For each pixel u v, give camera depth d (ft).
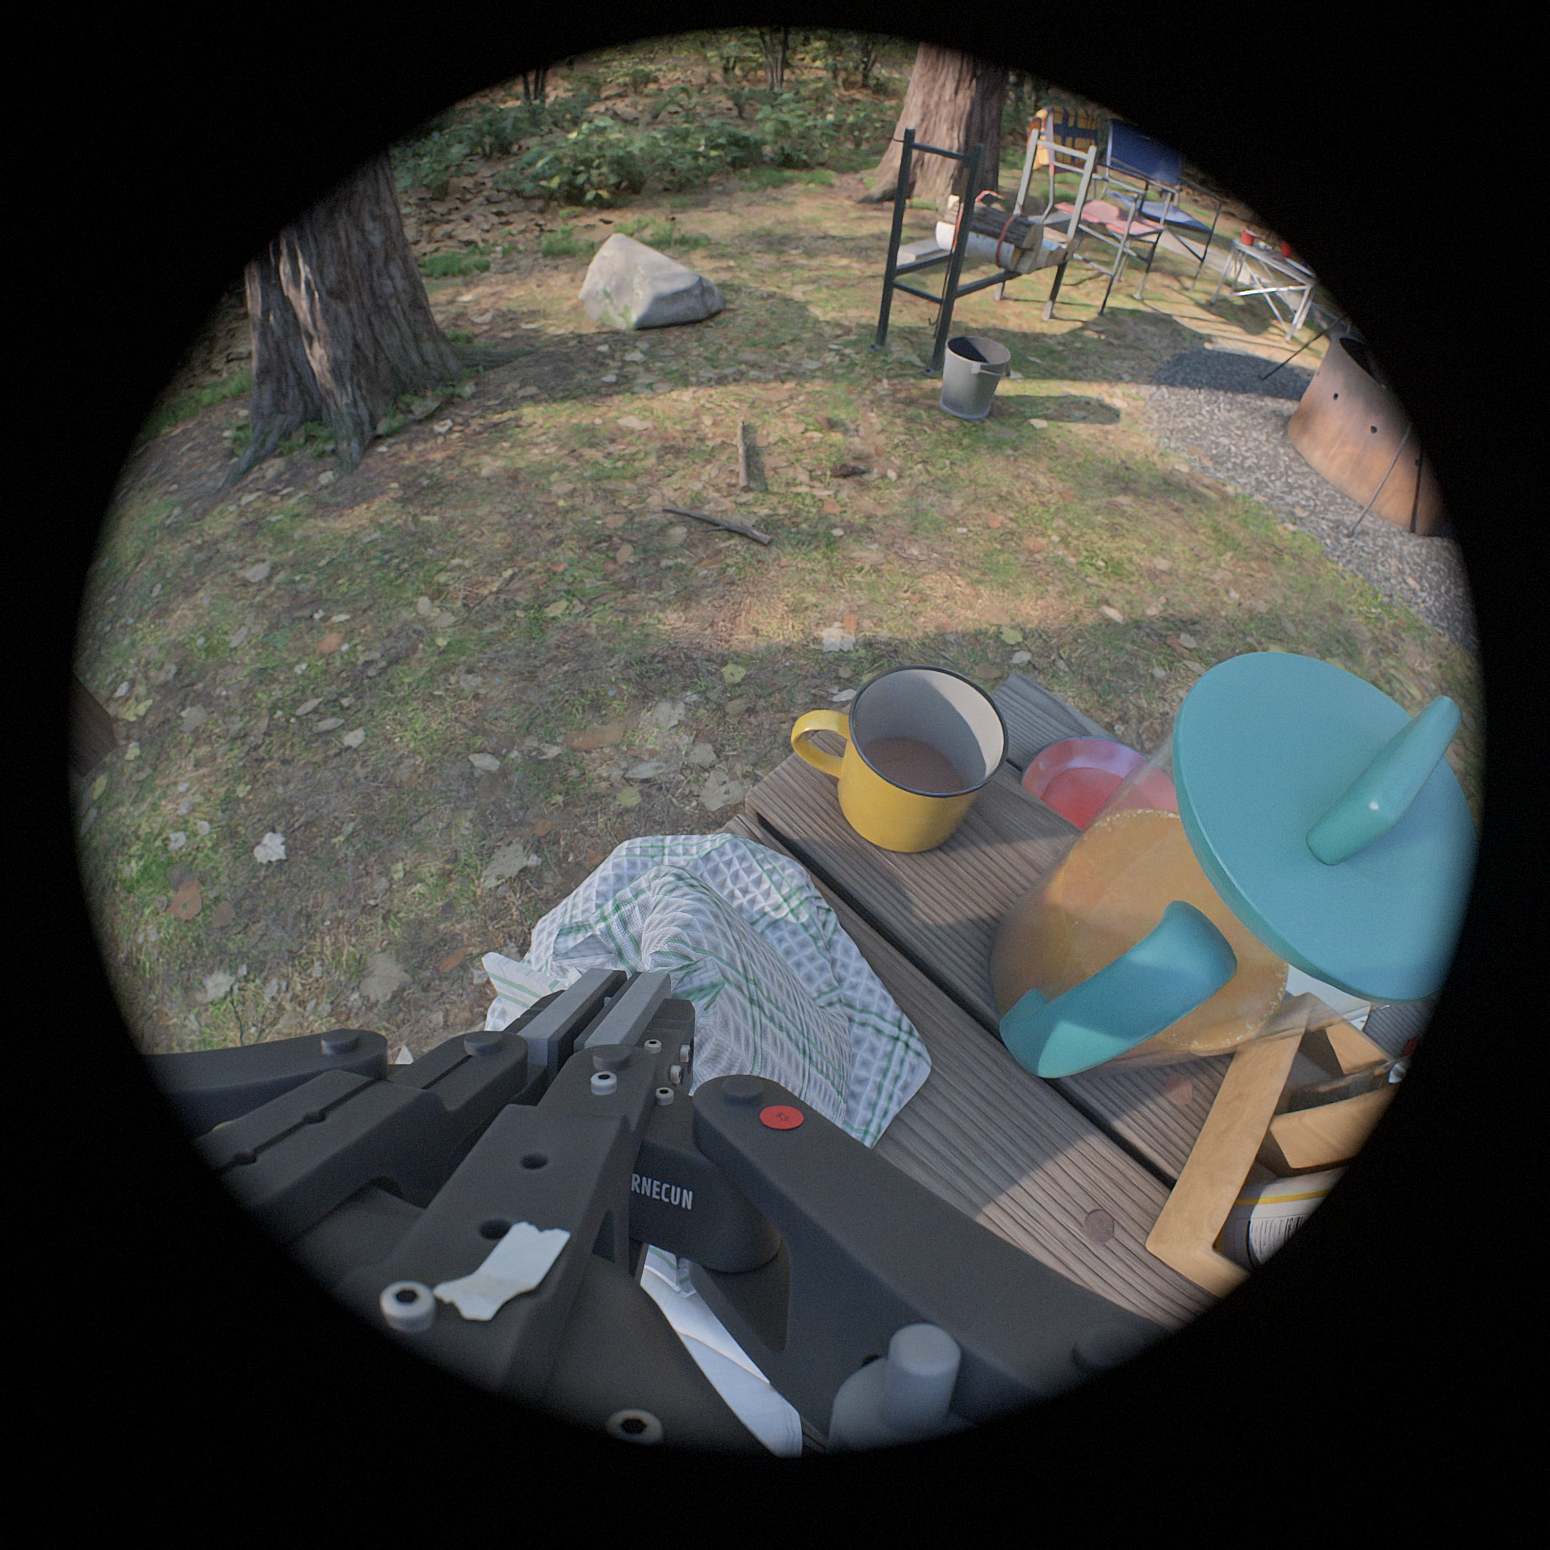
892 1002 1.033
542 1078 0.279
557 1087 0.235
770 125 13.625
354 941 3.446
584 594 5.116
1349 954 0.447
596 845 3.859
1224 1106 0.939
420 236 10.966
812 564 5.404
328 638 4.761
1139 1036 0.517
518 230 10.790
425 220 11.675
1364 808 0.433
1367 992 0.432
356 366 6.117
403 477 6.035
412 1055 3.120
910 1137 0.959
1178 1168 0.924
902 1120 0.974
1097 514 6.015
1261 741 0.559
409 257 6.049
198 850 3.691
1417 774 0.436
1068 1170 0.929
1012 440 6.729
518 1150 0.166
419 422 6.657
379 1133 0.170
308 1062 0.227
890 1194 0.179
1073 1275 0.840
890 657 4.820
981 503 6.006
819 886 1.197
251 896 3.548
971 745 1.237
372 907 3.565
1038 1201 0.904
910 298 9.083
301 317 5.622
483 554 5.365
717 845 1.120
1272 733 0.563
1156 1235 0.844
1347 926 0.458
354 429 6.284
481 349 7.369
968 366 6.434
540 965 1.046
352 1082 0.191
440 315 8.498
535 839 3.866
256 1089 0.204
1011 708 2.751
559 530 5.564
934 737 1.328
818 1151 0.202
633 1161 0.209
